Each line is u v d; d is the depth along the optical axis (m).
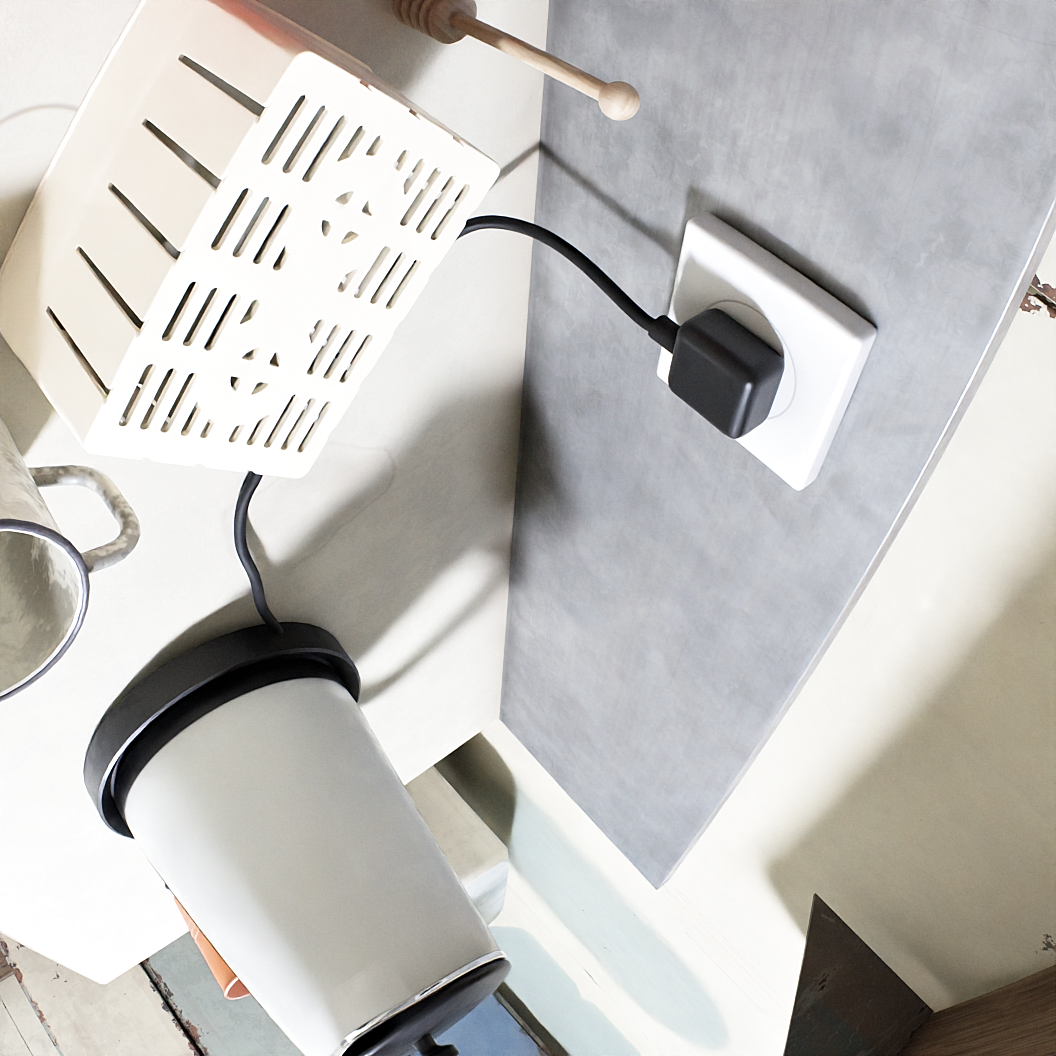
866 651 0.425
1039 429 0.287
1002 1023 0.375
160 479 0.386
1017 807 0.382
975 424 0.310
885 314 0.300
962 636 0.367
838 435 0.349
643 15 0.310
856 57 0.251
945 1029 0.448
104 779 0.460
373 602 0.577
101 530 0.380
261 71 0.208
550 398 0.510
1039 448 0.290
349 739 0.487
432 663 0.694
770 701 0.485
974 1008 0.436
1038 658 0.334
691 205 0.348
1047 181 0.222
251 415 0.278
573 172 0.393
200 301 0.235
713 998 0.869
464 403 0.501
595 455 0.503
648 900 0.864
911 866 0.477
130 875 0.599
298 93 0.211
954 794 0.418
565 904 1.124
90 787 0.475
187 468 0.393
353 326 0.282
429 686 0.719
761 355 0.327
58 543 0.261
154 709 0.452
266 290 0.249
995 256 0.251
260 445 0.289
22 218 0.262
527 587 0.665
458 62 0.338
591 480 0.520
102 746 0.459
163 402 0.250
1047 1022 0.324
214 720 0.460
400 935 0.416
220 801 0.440
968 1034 0.405
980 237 0.252
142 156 0.233
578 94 0.362
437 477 0.532
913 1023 0.498
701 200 0.342
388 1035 0.405
